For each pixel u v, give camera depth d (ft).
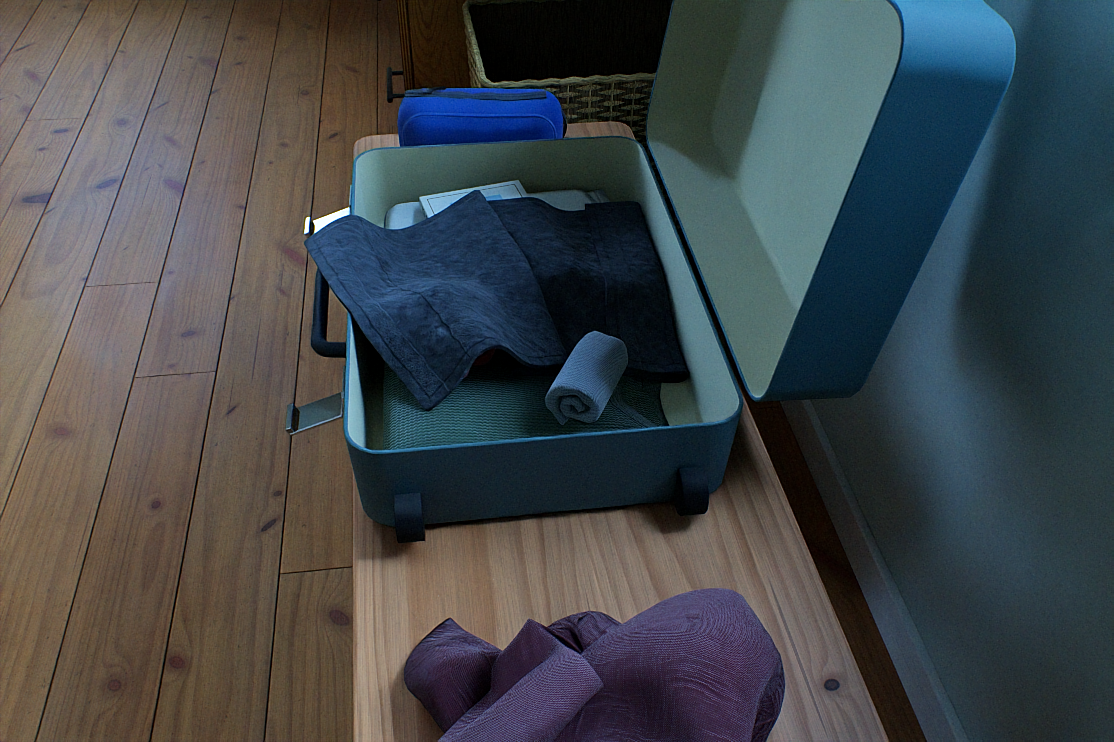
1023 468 3.309
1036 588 3.289
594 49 5.881
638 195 4.133
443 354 3.100
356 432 3.009
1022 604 3.379
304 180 7.208
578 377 2.961
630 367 3.401
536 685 2.234
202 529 4.819
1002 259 3.336
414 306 3.208
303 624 4.434
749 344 3.100
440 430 3.026
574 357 3.042
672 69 3.924
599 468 2.925
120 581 4.585
